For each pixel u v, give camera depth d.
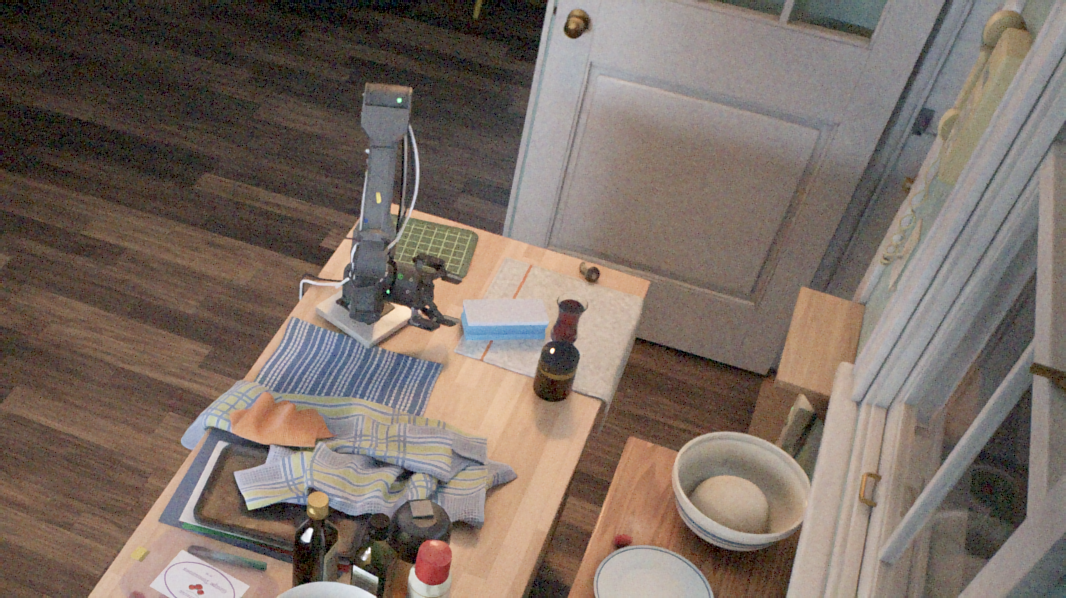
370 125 1.822
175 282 3.574
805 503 1.737
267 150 4.048
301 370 2.047
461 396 2.025
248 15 4.661
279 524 1.806
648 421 3.277
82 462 3.093
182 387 3.285
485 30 4.662
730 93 2.781
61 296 3.514
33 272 3.581
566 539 2.993
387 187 1.846
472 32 4.646
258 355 3.381
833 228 2.950
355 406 1.957
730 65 2.727
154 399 3.251
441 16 4.721
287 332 2.103
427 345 2.105
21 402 3.225
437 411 2.000
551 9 2.919
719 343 3.379
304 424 1.908
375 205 1.852
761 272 3.155
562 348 1.968
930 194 1.835
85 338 3.399
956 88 2.599
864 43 2.568
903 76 2.584
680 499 1.726
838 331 2.029
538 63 3.050
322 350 2.081
